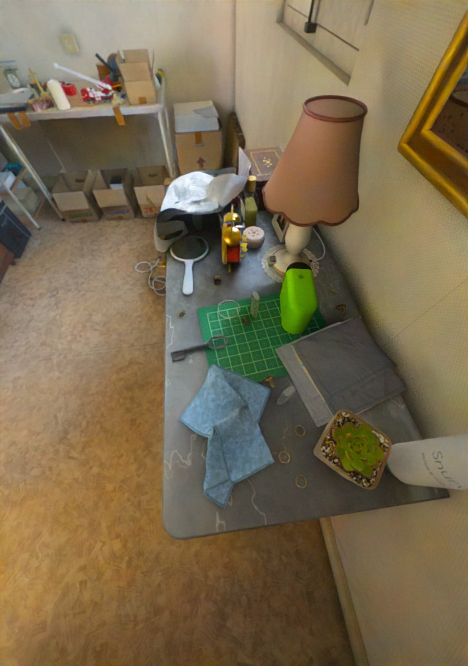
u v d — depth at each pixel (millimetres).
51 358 1468
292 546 1011
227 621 903
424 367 439
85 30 1629
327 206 433
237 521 380
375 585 687
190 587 951
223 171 1866
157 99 1610
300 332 545
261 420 457
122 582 961
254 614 912
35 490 1122
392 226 477
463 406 375
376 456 354
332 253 719
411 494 395
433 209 388
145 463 1174
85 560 995
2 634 893
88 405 1321
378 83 472
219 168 1939
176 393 486
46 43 1656
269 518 381
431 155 361
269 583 955
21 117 1518
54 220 2175
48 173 2332
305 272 520
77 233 2077
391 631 634
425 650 517
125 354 1478
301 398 478
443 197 369
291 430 448
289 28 897
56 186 1991
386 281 510
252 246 693
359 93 528
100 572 976
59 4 1529
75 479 1143
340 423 389
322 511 385
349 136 372
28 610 923
